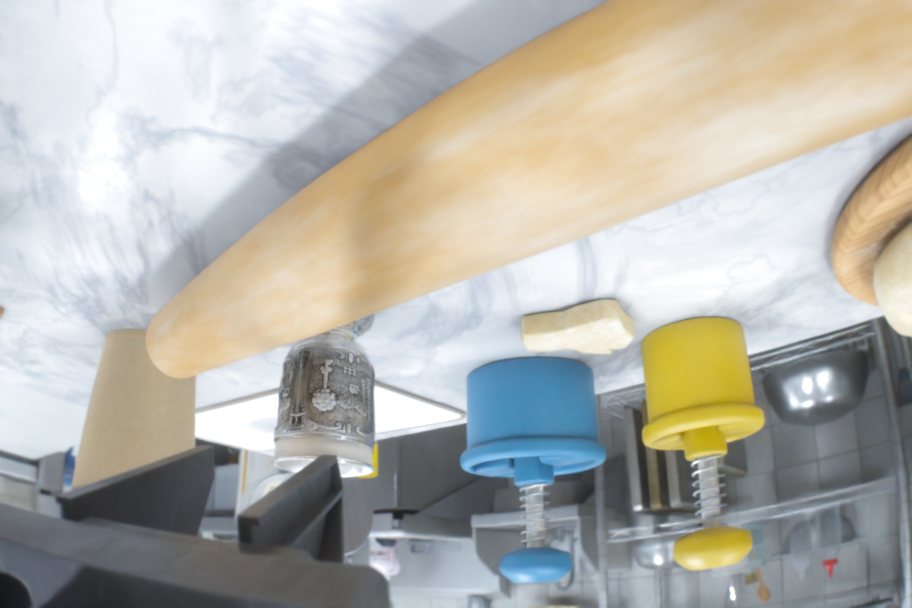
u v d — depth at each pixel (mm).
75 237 205
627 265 235
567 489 1944
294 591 78
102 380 278
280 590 77
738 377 269
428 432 2241
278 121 157
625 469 2183
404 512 2163
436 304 267
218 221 201
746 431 287
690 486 1634
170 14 117
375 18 125
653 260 231
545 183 116
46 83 129
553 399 318
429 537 2071
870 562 1460
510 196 120
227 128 157
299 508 141
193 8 117
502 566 310
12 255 214
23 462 1160
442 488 2213
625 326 269
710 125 96
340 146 168
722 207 195
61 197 179
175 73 135
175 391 292
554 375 323
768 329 298
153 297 256
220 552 90
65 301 258
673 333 284
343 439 234
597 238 216
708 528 259
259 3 118
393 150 135
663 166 106
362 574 87
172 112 149
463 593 2395
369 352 321
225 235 210
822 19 77
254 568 85
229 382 373
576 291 256
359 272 150
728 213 198
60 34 114
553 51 109
